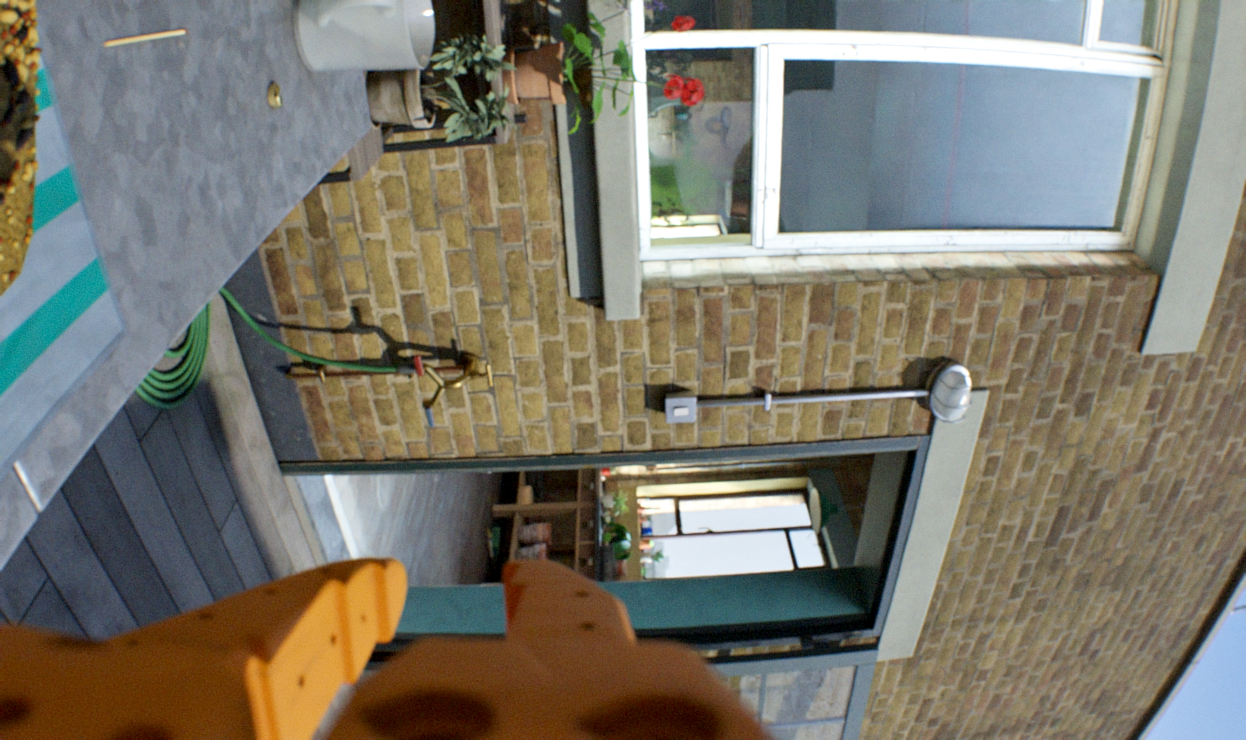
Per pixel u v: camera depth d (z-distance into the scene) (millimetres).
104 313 370
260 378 2230
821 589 3077
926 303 2132
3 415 287
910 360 2234
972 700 3209
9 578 1142
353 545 3047
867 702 3164
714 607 3038
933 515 2548
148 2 399
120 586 1494
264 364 2205
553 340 2187
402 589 107
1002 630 2938
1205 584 2890
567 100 1828
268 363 2203
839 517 6771
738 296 2118
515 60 1642
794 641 2891
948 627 2908
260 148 570
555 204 1977
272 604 79
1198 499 2600
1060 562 2731
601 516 6180
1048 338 2201
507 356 2208
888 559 2706
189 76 456
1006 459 2443
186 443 1842
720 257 2262
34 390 310
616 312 2076
